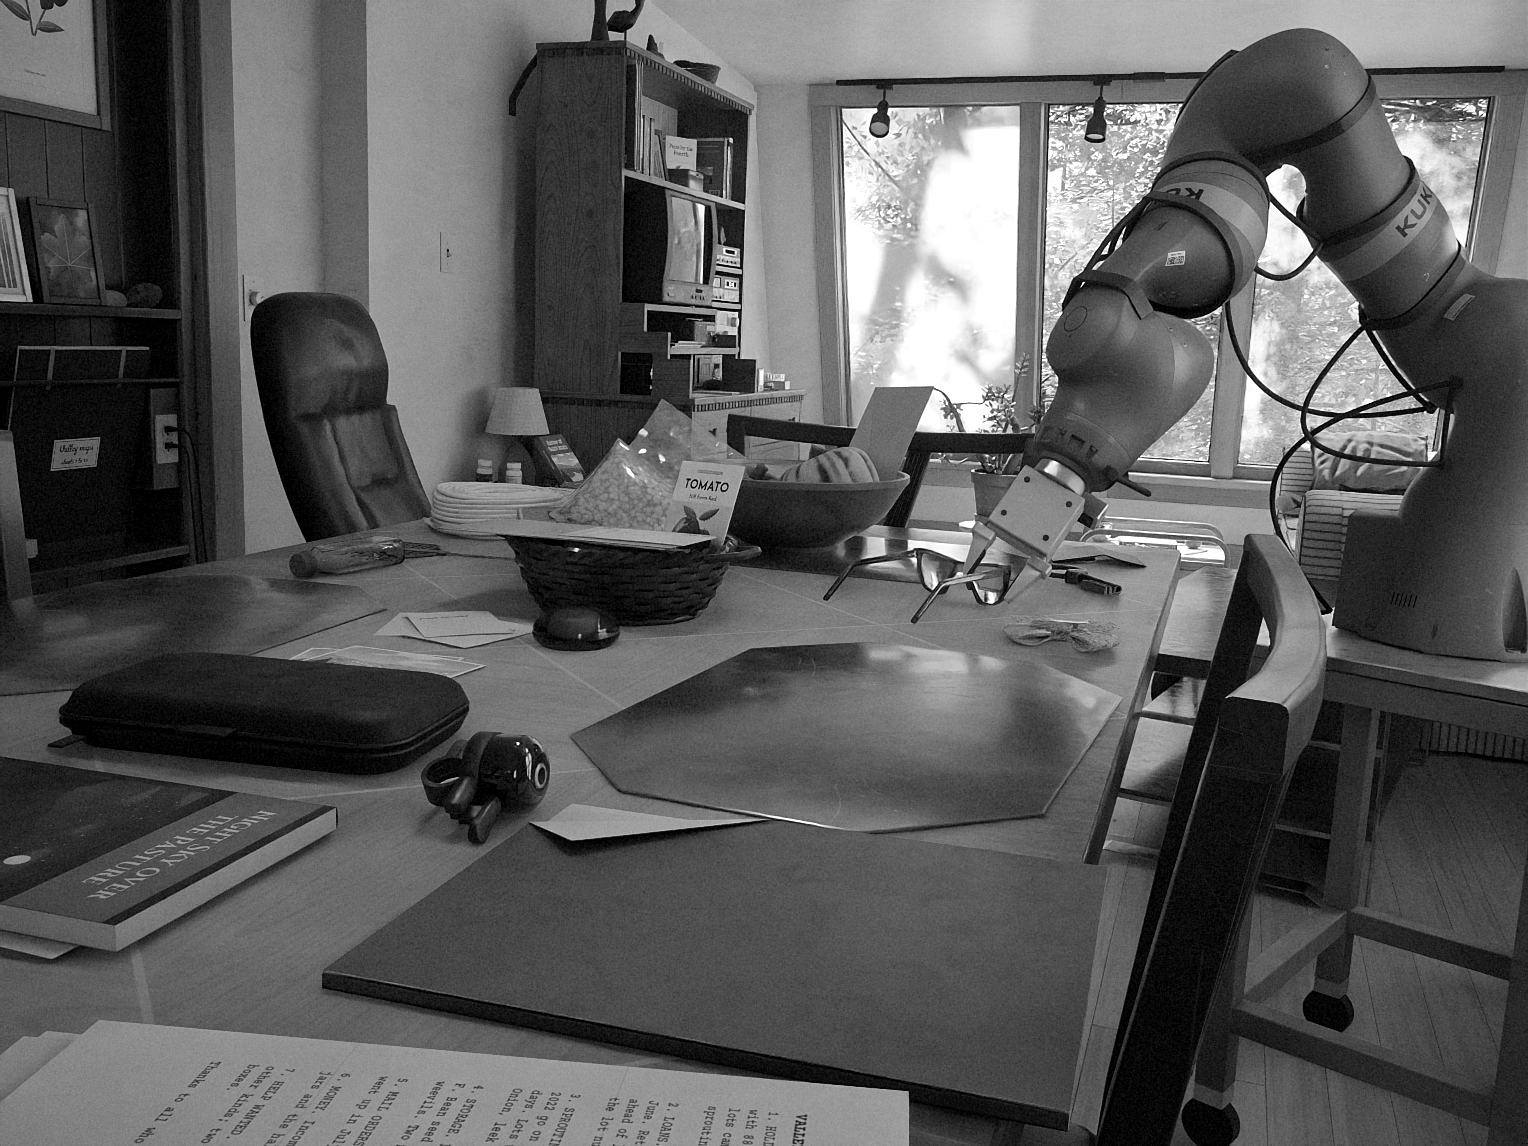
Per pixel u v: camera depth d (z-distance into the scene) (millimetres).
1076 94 5906
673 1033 522
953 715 1002
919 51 5647
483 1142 415
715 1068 513
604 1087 448
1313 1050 1680
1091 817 803
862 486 1650
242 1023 532
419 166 3886
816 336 6784
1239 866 516
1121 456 1402
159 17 3193
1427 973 2338
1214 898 523
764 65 6006
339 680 895
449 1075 452
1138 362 1382
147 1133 413
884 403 1884
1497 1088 1543
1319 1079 1982
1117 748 947
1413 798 3269
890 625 1321
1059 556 1764
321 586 1392
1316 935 1970
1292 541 4749
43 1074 443
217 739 829
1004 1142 492
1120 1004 2185
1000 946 609
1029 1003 557
